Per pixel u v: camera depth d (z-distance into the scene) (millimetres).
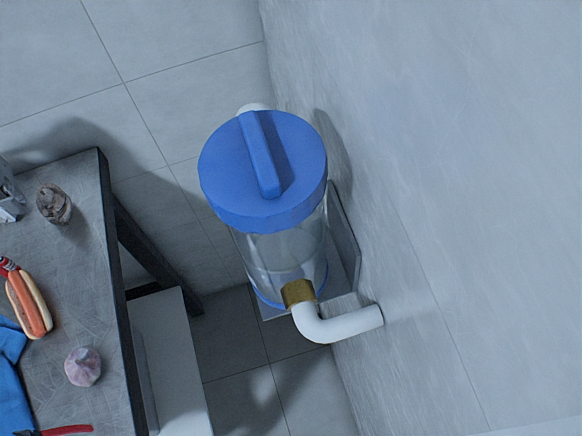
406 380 457
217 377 1507
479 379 253
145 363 1219
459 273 241
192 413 1177
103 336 687
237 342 1554
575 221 133
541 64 126
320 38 380
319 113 490
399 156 281
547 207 146
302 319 484
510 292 189
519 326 189
